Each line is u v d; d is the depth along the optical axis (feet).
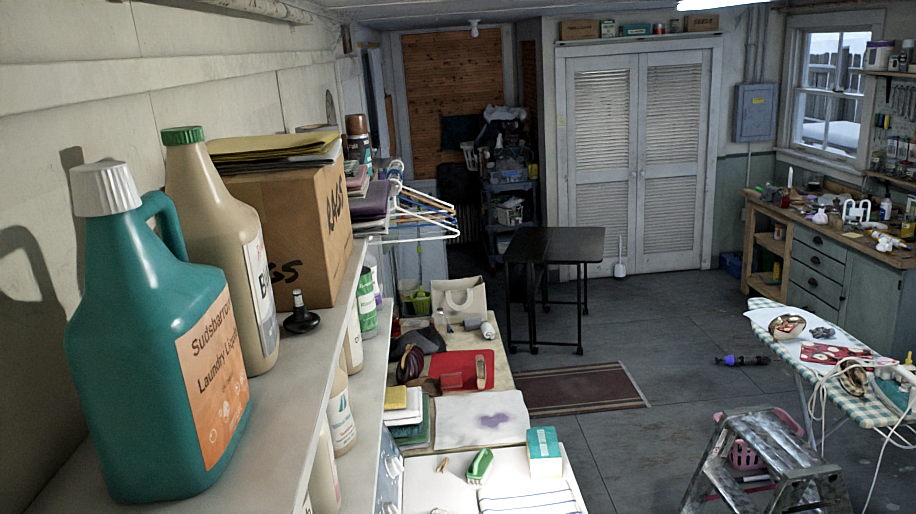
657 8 17.230
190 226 2.272
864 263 12.657
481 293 10.097
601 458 11.379
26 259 1.925
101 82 2.393
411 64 21.927
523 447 6.922
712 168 18.816
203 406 1.804
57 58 2.181
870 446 11.122
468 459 6.788
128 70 2.626
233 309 2.371
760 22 17.850
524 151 20.261
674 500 10.219
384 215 4.245
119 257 1.651
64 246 2.134
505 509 5.993
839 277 13.471
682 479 10.686
